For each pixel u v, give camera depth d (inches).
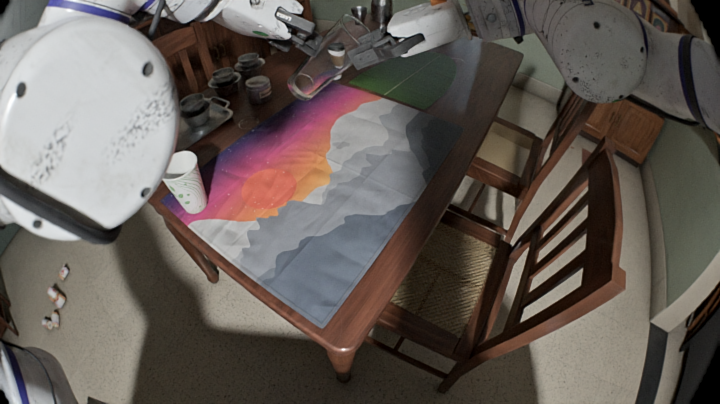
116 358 39.55
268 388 39.68
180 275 51.70
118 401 34.37
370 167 26.46
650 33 6.62
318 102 33.58
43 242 54.10
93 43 2.90
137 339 42.61
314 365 42.37
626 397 31.89
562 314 15.49
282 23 12.03
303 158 27.24
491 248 35.04
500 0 11.63
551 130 46.36
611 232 14.33
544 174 38.32
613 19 5.96
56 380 10.76
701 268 27.35
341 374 33.83
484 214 61.50
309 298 18.66
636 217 60.15
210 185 25.11
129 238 56.70
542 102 95.38
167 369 39.95
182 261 53.71
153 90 4.12
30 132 2.59
